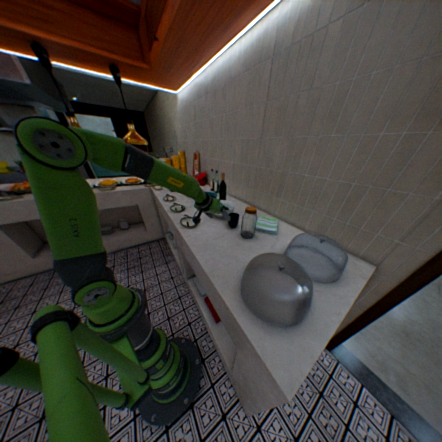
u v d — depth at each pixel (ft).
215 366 3.243
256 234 3.011
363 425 2.622
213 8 2.550
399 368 3.345
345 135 2.172
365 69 1.826
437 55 1.423
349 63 1.926
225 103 4.191
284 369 1.174
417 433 2.570
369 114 1.906
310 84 2.352
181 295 4.744
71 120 4.573
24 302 4.328
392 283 2.203
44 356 0.318
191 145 7.132
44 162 0.682
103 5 3.961
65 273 0.922
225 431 2.506
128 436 2.424
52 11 3.831
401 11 1.513
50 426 0.230
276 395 1.186
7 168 8.602
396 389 3.042
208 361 3.314
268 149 3.396
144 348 1.847
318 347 1.316
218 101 4.430
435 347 3.744
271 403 1.336
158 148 14.110
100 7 4.024
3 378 0.398
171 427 2.519
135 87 8.769
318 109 2.358
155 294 4.737
